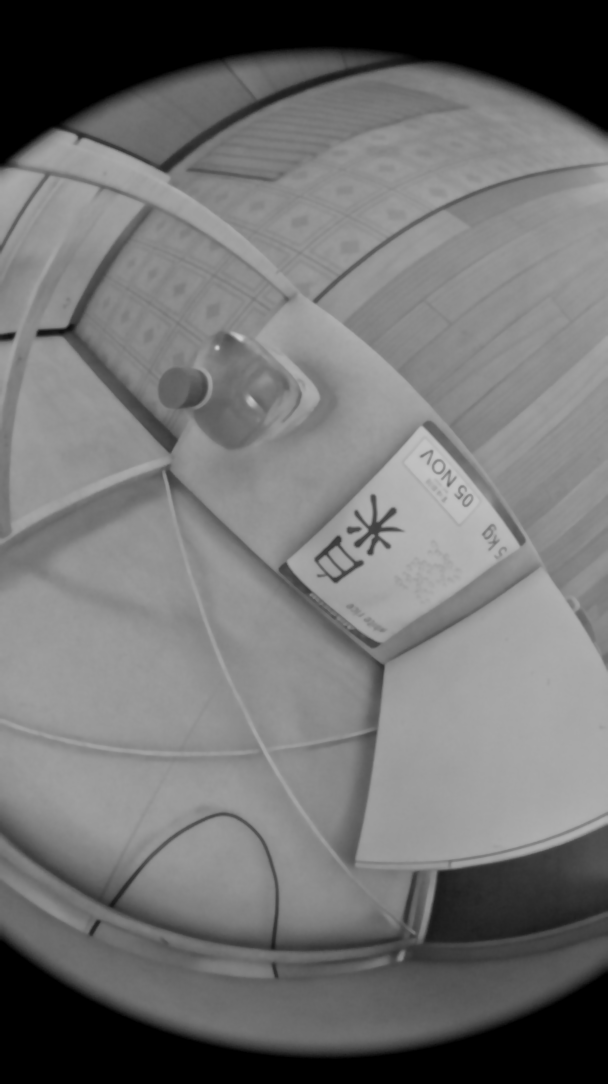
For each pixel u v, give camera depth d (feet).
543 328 1.132
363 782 1.368
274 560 1.878
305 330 1.192
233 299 1.488
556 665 0.955
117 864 0.345
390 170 0.625
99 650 0.907
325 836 0.973
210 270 1.361
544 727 0.792
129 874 0.339
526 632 1.242
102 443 1.487
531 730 0.833
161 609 1.257
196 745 0.962
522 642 1.221
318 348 1.230
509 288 1.061
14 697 0.492
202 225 0.379
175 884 0.417
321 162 0.631
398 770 1.195
